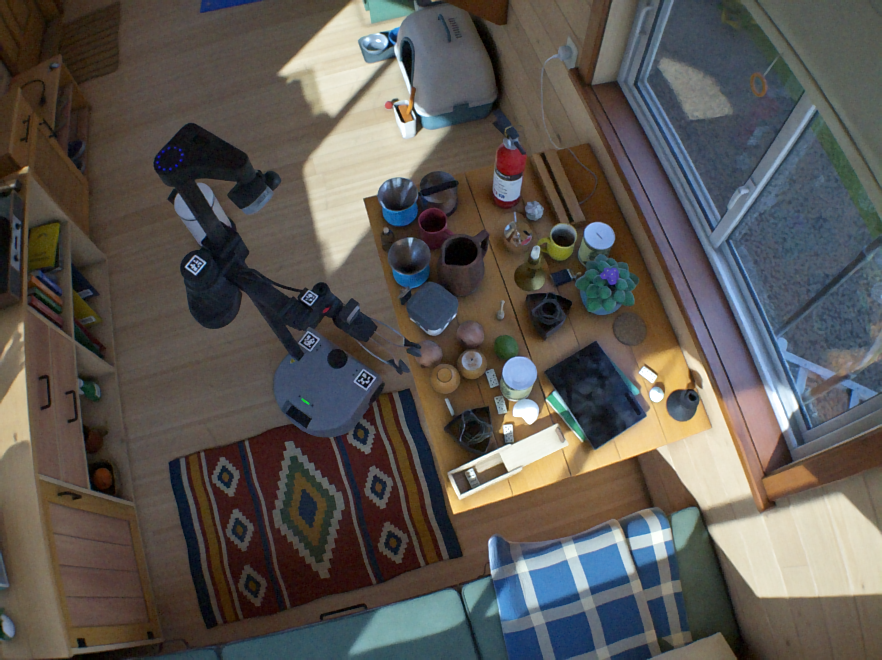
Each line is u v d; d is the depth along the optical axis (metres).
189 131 1.277
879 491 1.027
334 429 2.347
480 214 1.955
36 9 3.208
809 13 0.842
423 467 2.429
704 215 1.661
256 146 2.961
